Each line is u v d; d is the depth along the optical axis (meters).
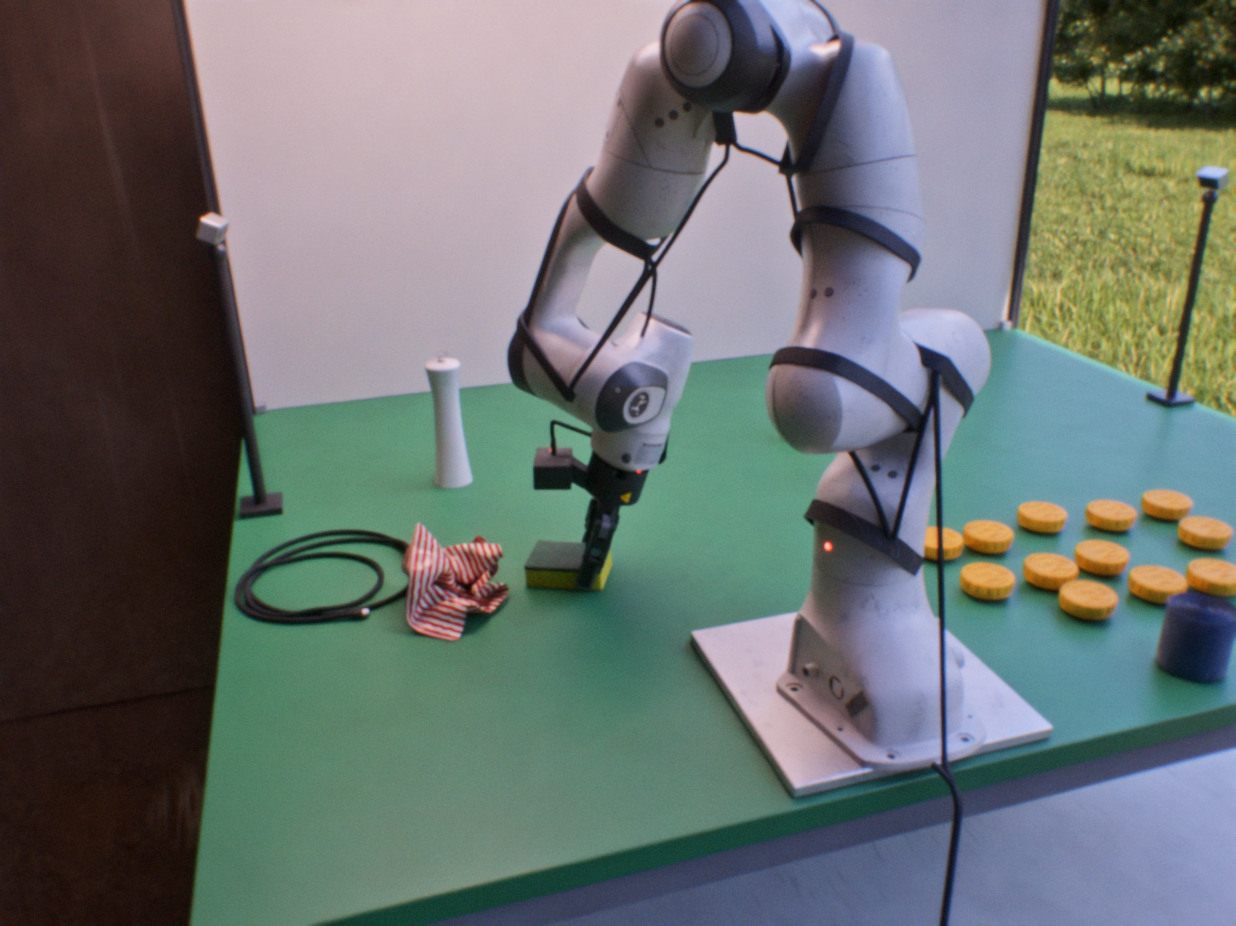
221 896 0.863
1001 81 2.163
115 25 1.876
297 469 1.695
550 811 0.949
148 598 2.289
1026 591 1.297
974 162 2.214
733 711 1.082
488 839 0.918
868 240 0.901
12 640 2.237
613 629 1.232
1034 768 1.025
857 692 0.998
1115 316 4.804
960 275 2.308
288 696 1.120
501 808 0.954
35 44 1.852
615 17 1.887
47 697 2.307
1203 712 1.071
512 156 1.924
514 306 2.030
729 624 1.238
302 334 1.930
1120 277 5.780
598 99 1.932
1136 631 1.209
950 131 2.170
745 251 2.133
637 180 1.020
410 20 1.788
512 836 0.921
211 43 1.713
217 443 2.207
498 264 1.990
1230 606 1.120
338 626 1.249
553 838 0.918
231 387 2.172
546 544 1.365
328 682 1.142
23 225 1.952
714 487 1.602
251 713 1.093
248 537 1.472
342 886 0.871
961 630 1.218
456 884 0.871
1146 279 5.903
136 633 2.311
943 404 0.966
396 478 1.655
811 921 1.455
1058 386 2.010
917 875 1.529
